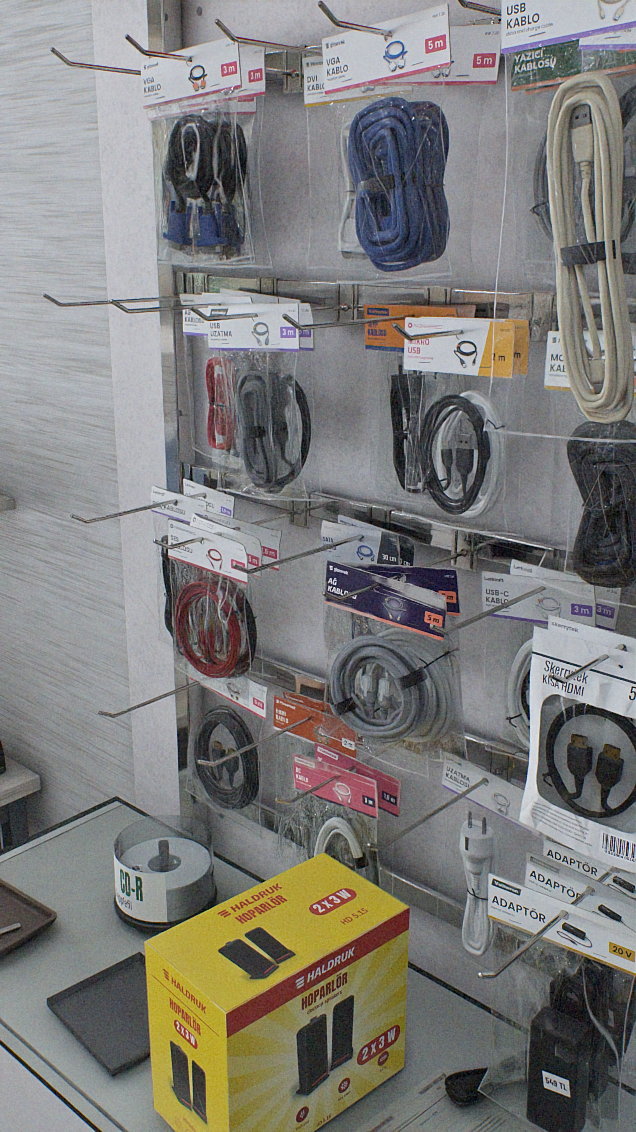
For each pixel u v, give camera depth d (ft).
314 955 3.269
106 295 4.879
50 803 6.332
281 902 3.520
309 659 4.417
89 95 4.643
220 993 3.107
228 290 4.063
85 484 5.335
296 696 4.327
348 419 3.972
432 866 4.208
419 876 4.270
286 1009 3.202
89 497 5.338
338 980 3.339
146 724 5.338
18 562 5.948
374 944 3.421
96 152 4.698
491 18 3.137
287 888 3.595
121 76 4.381
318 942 3.327
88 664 5.698
